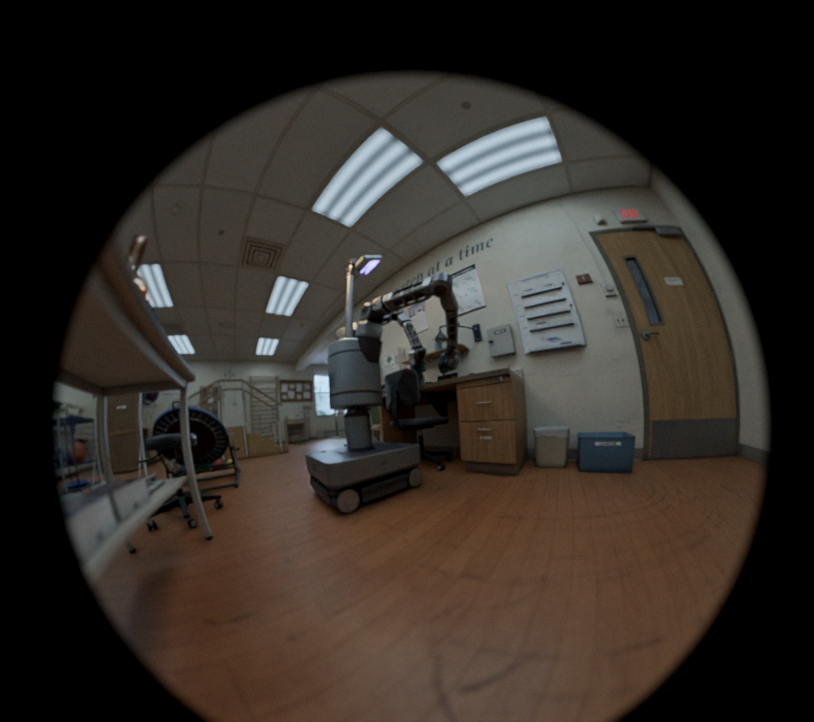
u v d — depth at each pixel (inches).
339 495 33.31
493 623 10.25
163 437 18.57
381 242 70.17
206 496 28.18
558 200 30.23
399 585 16.53
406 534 27.01
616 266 27.75
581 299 41.03
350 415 44.26
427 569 18.89
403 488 48.04
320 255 71.00
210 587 10.12
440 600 14.02
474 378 49.77
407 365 97.81
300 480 57.80
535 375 57.63
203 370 138.45
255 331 127.20
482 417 50.37
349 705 3.64
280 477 61.19
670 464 23.40
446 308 34.95
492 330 63.13
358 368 40.84
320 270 82.58
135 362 7.00
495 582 15.12
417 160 26.02
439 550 22.36
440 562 19.92
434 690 5.12
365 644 9.19
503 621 10.18
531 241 45.94
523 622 9.43
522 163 19.88
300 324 138.52
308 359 201.06
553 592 11.39
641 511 15.88
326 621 11.09
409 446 46.85
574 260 37.90
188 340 92.14
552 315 49.12
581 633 5.96
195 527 20.32
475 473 54.66
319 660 6.93
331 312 132.13
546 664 4.89
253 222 35.69
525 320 56.07
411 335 54.52
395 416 62.82
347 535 26.91
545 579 13.39
